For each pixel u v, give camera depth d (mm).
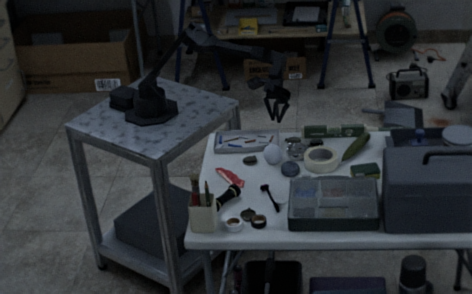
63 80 4753
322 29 4451
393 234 2284
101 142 2887
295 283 3040
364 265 3257
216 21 4703
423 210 2226
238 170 2633
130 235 3208
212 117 2941
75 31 5118
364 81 4642
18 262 3434
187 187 3841
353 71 4761
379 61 4853
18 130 4451
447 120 4196
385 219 2265
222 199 2443
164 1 5064
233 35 4508
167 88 3169
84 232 3591
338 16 4639
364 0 4928
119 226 3227
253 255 3369
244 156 2703
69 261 3419
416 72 4695
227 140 2784
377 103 4409
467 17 4914
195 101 3058
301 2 4978
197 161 4033
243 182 2555
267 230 2347
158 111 2944
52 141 4316
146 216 3242
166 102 2972
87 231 3597
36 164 4124
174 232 2931
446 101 4266
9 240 3576
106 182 3930
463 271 3170
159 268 3110
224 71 4886
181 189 3390
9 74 4452
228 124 3079
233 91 4652
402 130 2697
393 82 4359
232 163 2672
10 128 4479
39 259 3443
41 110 4636
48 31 5136
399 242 2262
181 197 3339
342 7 4608
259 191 2521
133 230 3175
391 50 4841
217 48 2724
